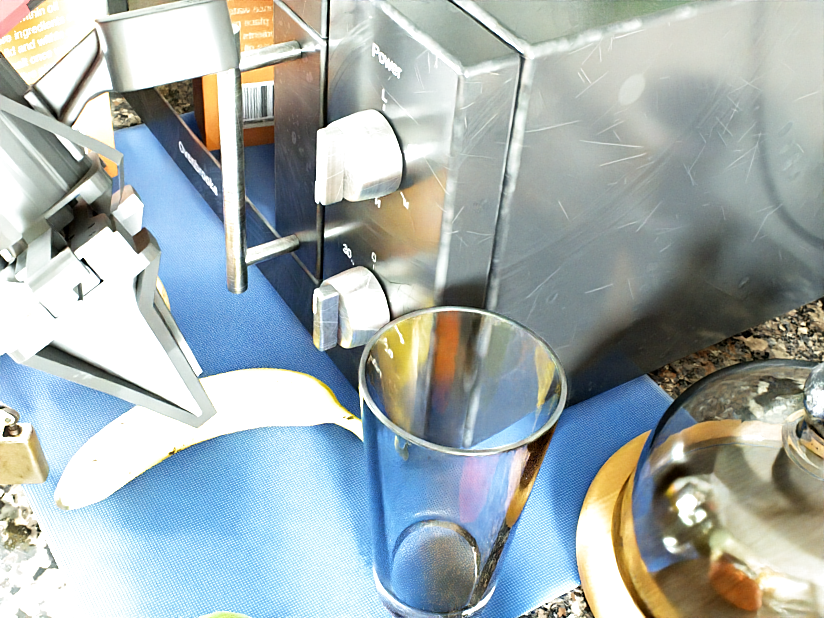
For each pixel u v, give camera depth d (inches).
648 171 21.75
